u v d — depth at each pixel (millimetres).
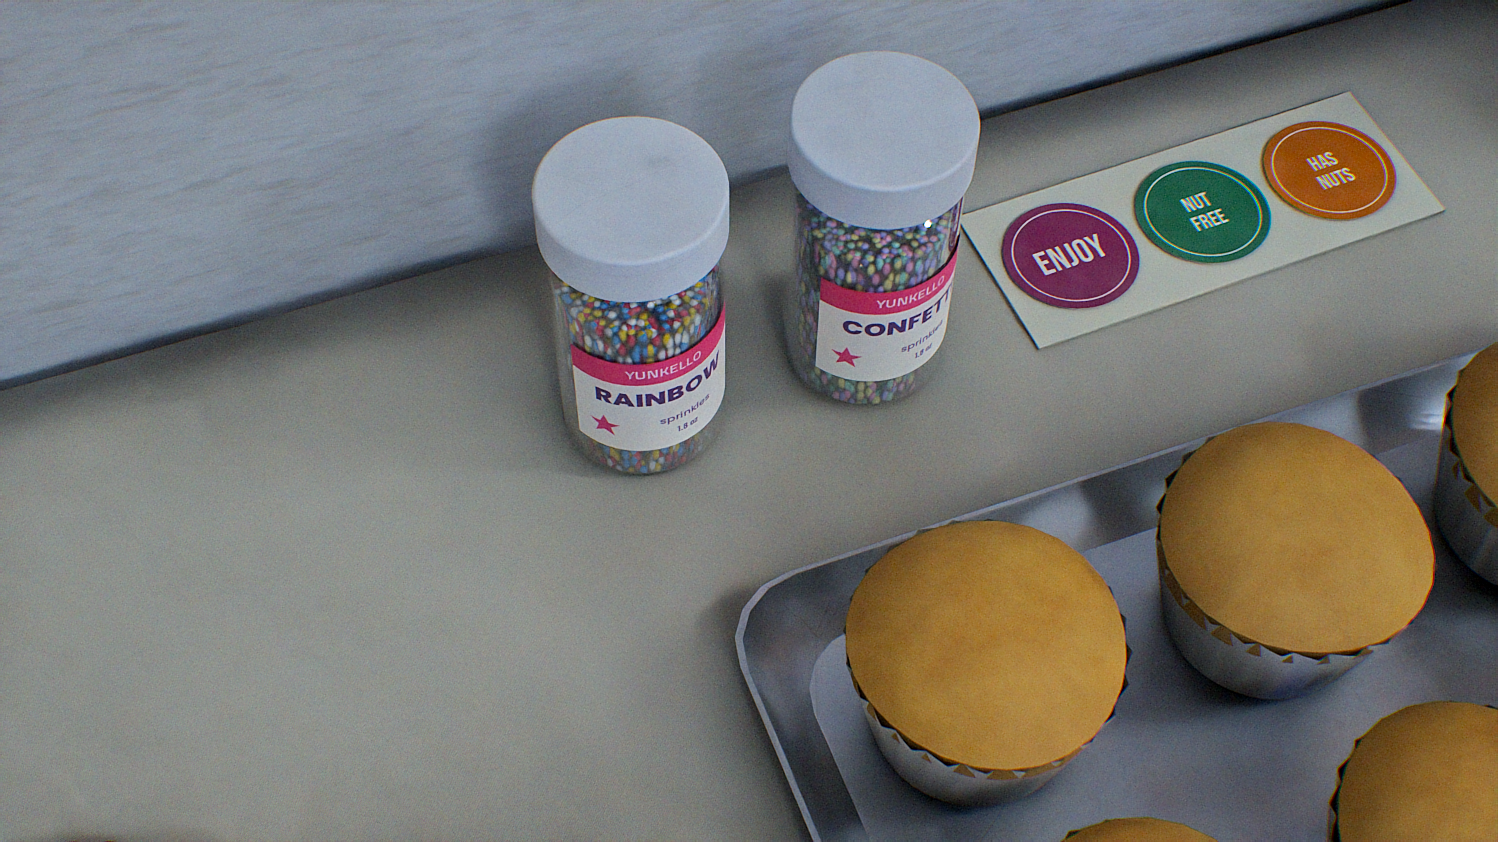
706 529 493
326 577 483
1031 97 591
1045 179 562
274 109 485
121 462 502
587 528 492
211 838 444
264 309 541
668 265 431
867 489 500
